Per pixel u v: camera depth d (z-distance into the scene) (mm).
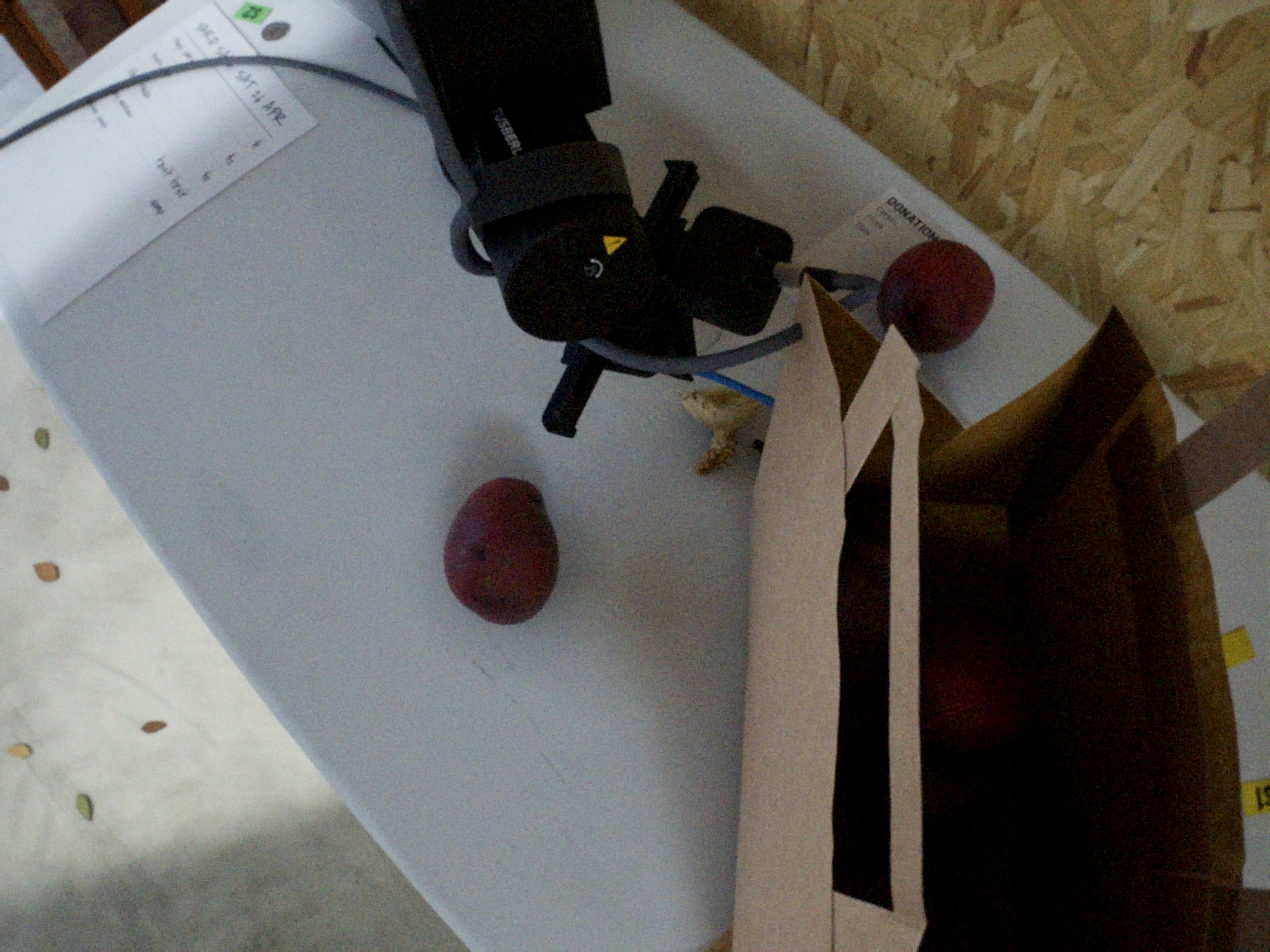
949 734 420
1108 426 391
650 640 577
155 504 613
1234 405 287
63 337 660
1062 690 469
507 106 371
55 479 1417
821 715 323
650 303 458
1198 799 309
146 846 1224
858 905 245
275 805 1245
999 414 363
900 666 221
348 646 579
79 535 1384
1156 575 355
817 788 313
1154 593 357
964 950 431
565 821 542
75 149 722
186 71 746
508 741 558
